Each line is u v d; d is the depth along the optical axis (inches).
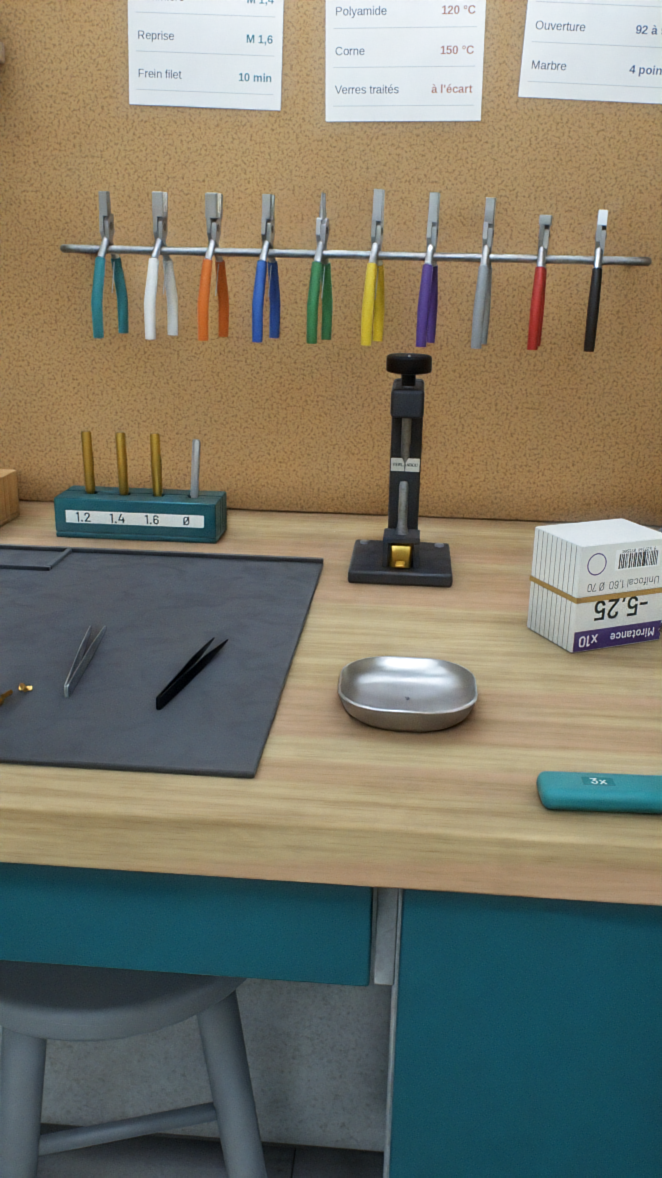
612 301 40.06
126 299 38.55
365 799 20.65
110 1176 52.91
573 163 38.64
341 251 36.31
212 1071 34.02
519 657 28.27
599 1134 22.50
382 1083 52.41
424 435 42.28
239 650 27.89
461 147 38.79
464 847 19.66
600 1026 21.62
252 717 23.85
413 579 34.12
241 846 20.06
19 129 39.87
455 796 20.85
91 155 39.95
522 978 21.41
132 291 41.43
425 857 19.80
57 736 22.70
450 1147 22.95
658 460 41.82
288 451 42.95
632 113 37.95
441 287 40.41
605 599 28.45
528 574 35.82
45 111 39.59
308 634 29.64
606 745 23.21
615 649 29.02
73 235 40.94
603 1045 21.76
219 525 39.20
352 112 38.68
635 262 35.59
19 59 39.09
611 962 21.11
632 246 39.38
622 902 19.77
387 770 21.85
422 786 21.22
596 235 35.32
